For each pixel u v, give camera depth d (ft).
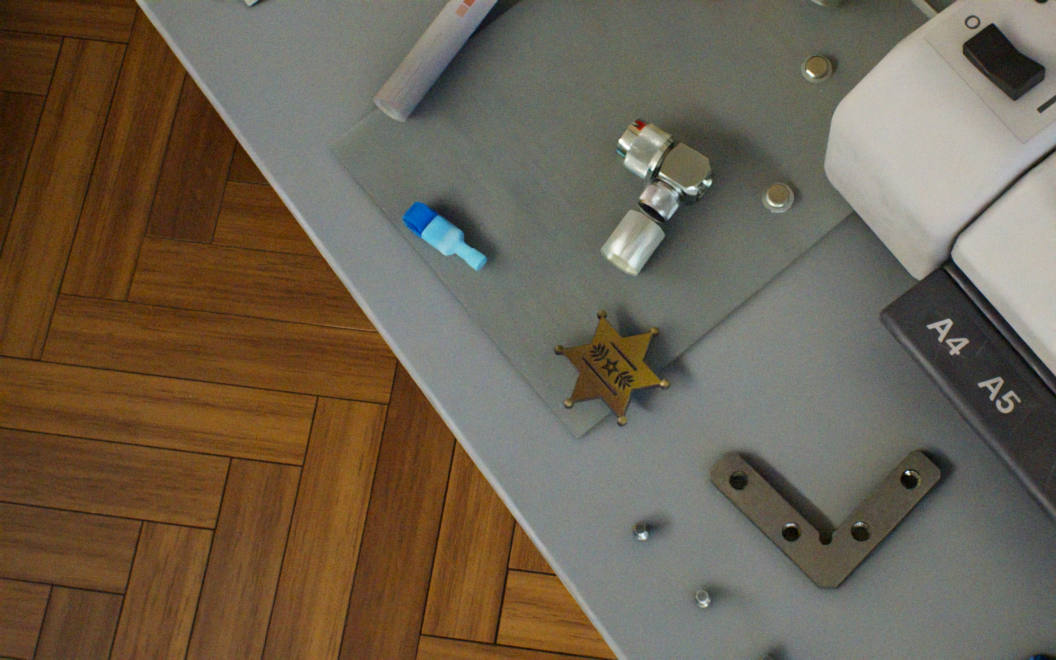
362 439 4.897
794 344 1.896
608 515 1.834
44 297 5.089
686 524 1.827
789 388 1.878
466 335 1.913
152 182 5.214
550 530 1.830
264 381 4.970
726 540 1.820
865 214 1.889
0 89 5.348
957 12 1.746
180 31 2.066
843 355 1.890
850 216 1.950
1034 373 1.756
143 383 4.981
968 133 1.704
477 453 1.863
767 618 1.788
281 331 5.024
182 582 4.766
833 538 1.800
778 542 1.800
